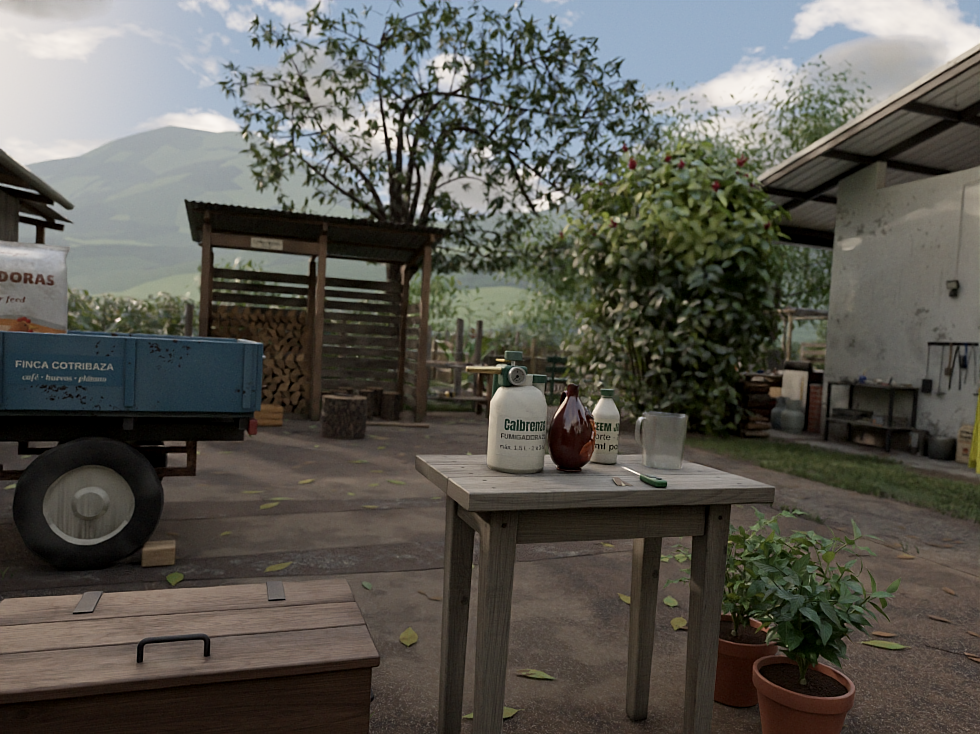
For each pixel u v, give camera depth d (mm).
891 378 8653
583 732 1877
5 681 1153
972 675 2360
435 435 7602
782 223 11450
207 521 3725
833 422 9556
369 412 8606
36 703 1153
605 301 10411
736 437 8992
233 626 1415
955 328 7983
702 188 8552
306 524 3773
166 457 3917
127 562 3006
